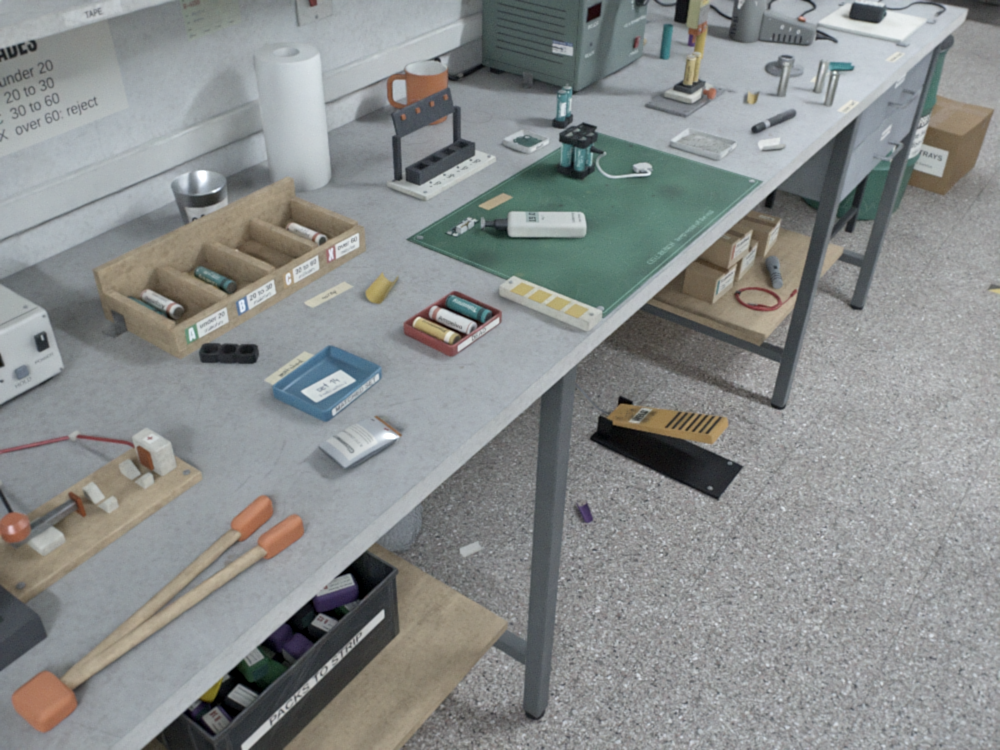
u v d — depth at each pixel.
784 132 1.787
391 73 1.805
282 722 1.514
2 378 1.083
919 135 3.258
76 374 1.164
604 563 2.127
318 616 1.655
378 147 1.699
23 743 0.777
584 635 1.972
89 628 0.868
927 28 2.297
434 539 2.174
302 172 1.536
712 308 2.607
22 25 0.973
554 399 1.345
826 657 1.940
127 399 1.128
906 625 2.008
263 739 1.486
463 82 1.957
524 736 1.787
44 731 0.779
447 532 2.192
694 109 1.849
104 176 1.384
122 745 0.786
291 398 1.112
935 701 1.864
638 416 2.399
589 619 2.004
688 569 2.118
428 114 1.582
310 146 1.517
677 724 1.813
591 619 2.005
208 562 0.912
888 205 2.745
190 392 1.140
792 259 2.825
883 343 2.824
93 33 1.306
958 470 2.392
